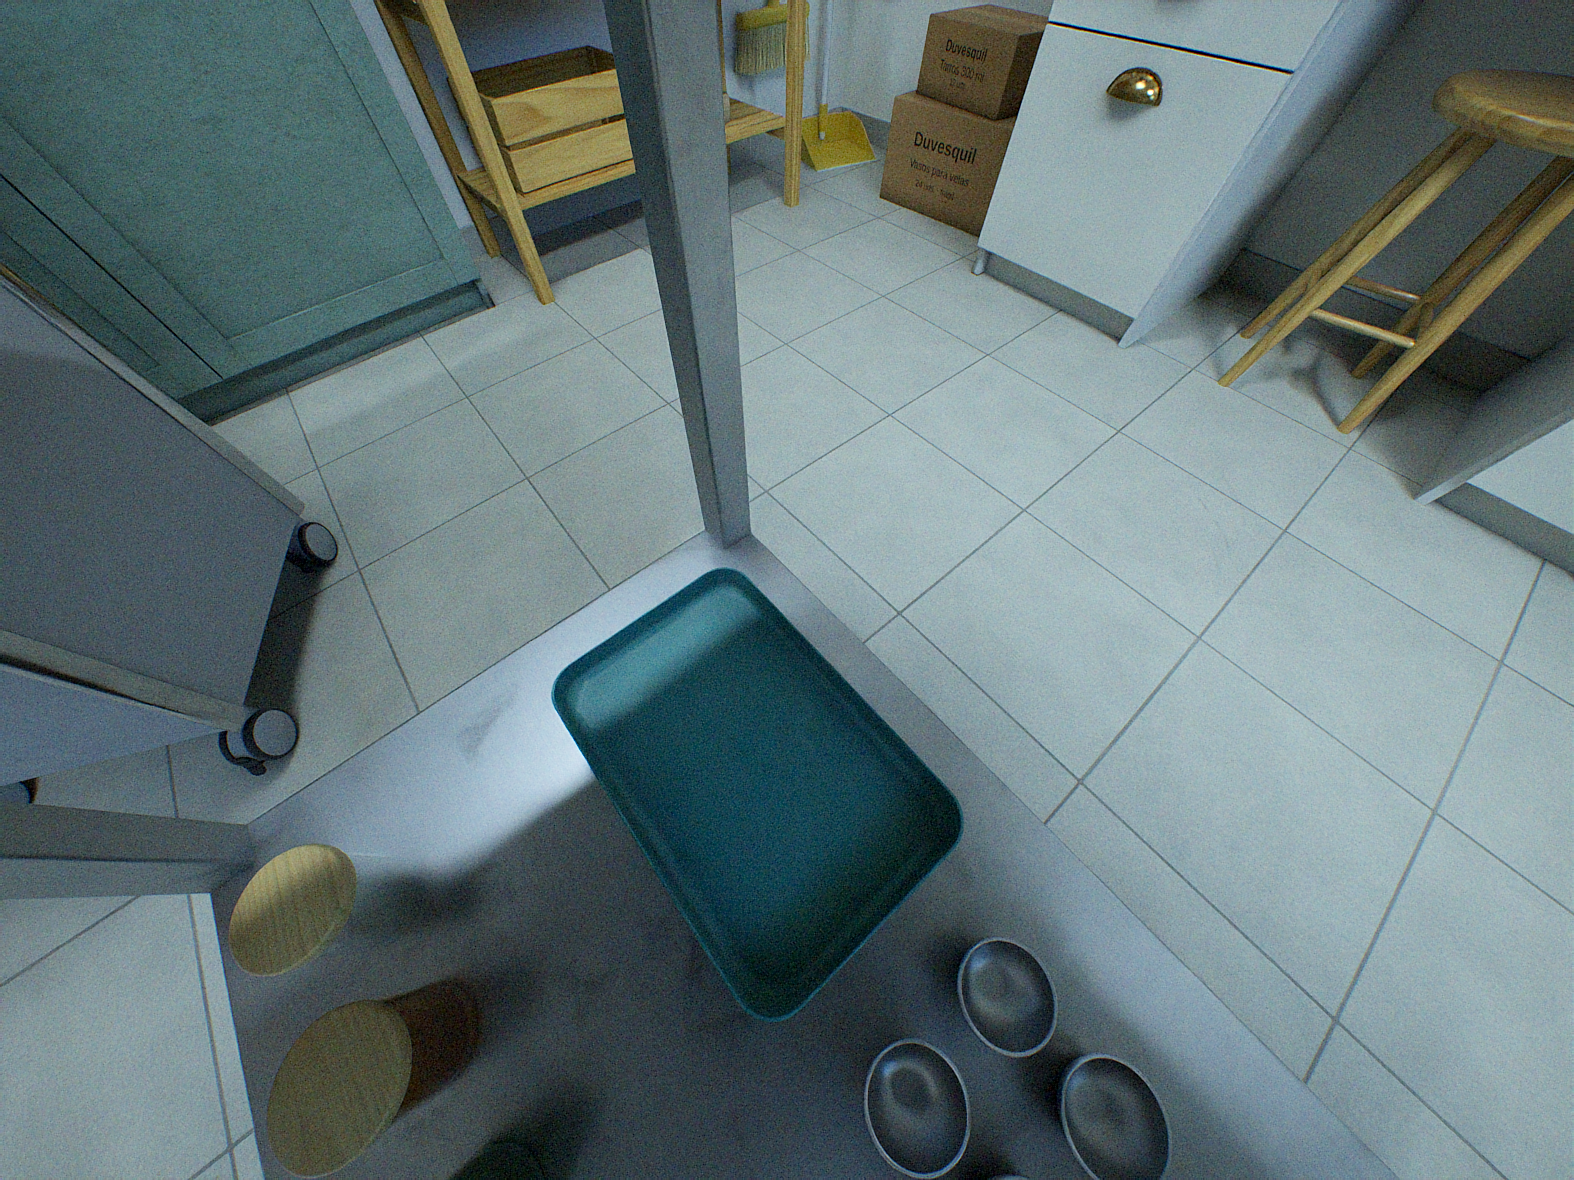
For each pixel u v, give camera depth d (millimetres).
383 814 403
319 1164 233
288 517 733
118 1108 465
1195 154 793
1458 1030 470
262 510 688
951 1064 292
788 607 495
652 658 425
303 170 847
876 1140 276
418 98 1061
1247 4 665
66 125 668
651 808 363
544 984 342
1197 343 1073
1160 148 823
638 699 406
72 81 649
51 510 445
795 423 956
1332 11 618
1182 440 914
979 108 1174
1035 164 980
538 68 1119
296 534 756
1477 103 615
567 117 1023
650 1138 300
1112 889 547
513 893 372
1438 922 518
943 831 346
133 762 647
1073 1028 322
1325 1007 485
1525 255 674
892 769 373
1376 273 1008
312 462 943
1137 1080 290
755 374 1038
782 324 1133
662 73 209
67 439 470
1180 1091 303
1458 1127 435
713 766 378
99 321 809
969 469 884
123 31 648
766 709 400
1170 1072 308
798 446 923
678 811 362
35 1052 488
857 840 349
